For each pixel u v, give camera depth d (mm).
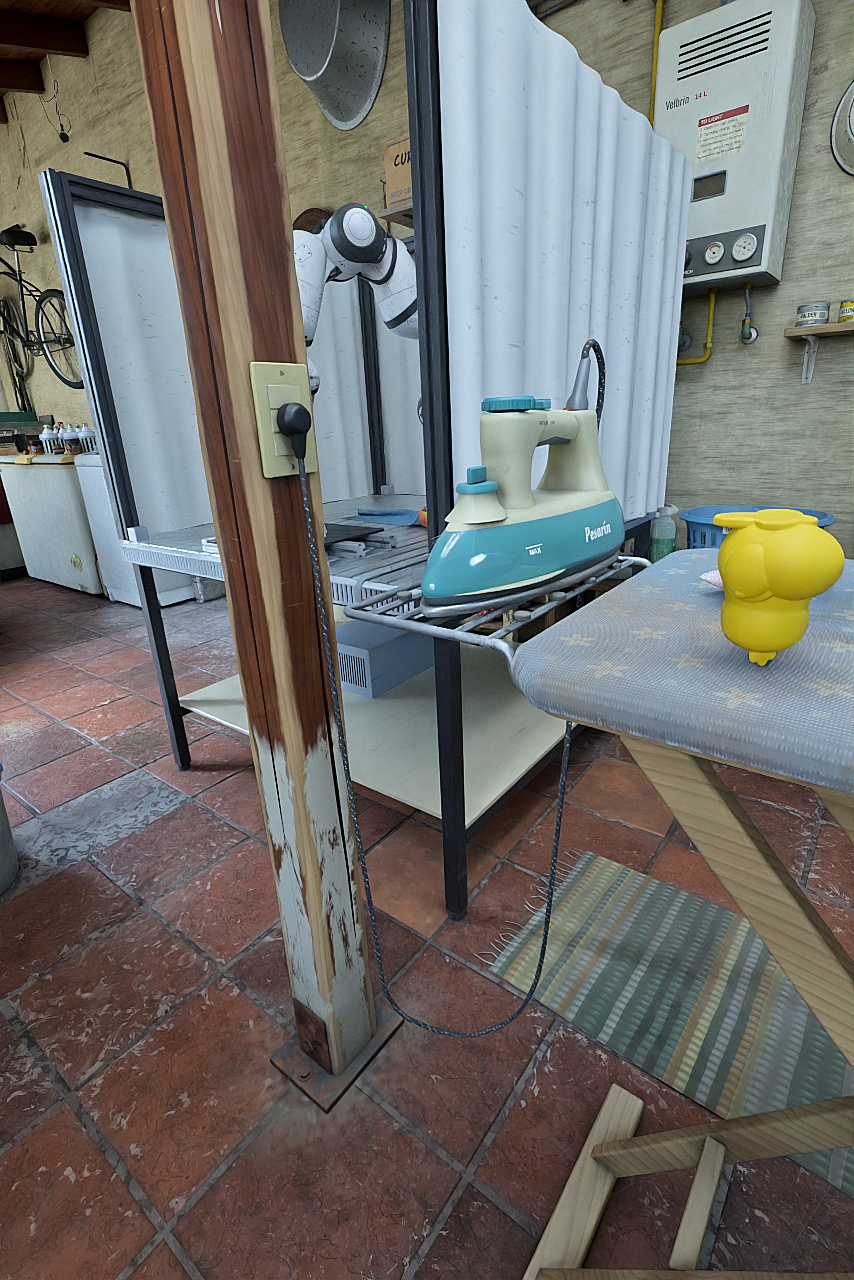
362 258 1248
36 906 1392
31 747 2107
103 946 1275
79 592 4152
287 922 929
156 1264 784
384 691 1857
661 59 1724
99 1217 834
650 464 1678
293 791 806
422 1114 939
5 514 4502
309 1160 888
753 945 1200
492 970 1176
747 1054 1000
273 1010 1120
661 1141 756
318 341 2113
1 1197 861
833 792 276
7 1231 824
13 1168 895
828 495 1988
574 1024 1065
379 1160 884
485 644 414
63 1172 887
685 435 2197
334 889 892
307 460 705
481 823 1292
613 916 1284
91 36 3477
